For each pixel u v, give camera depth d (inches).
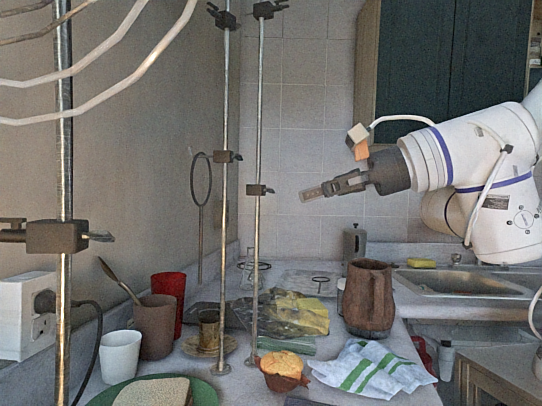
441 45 58.33
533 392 29.84
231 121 65.52
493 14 58.27
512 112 21.66
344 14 70.22
